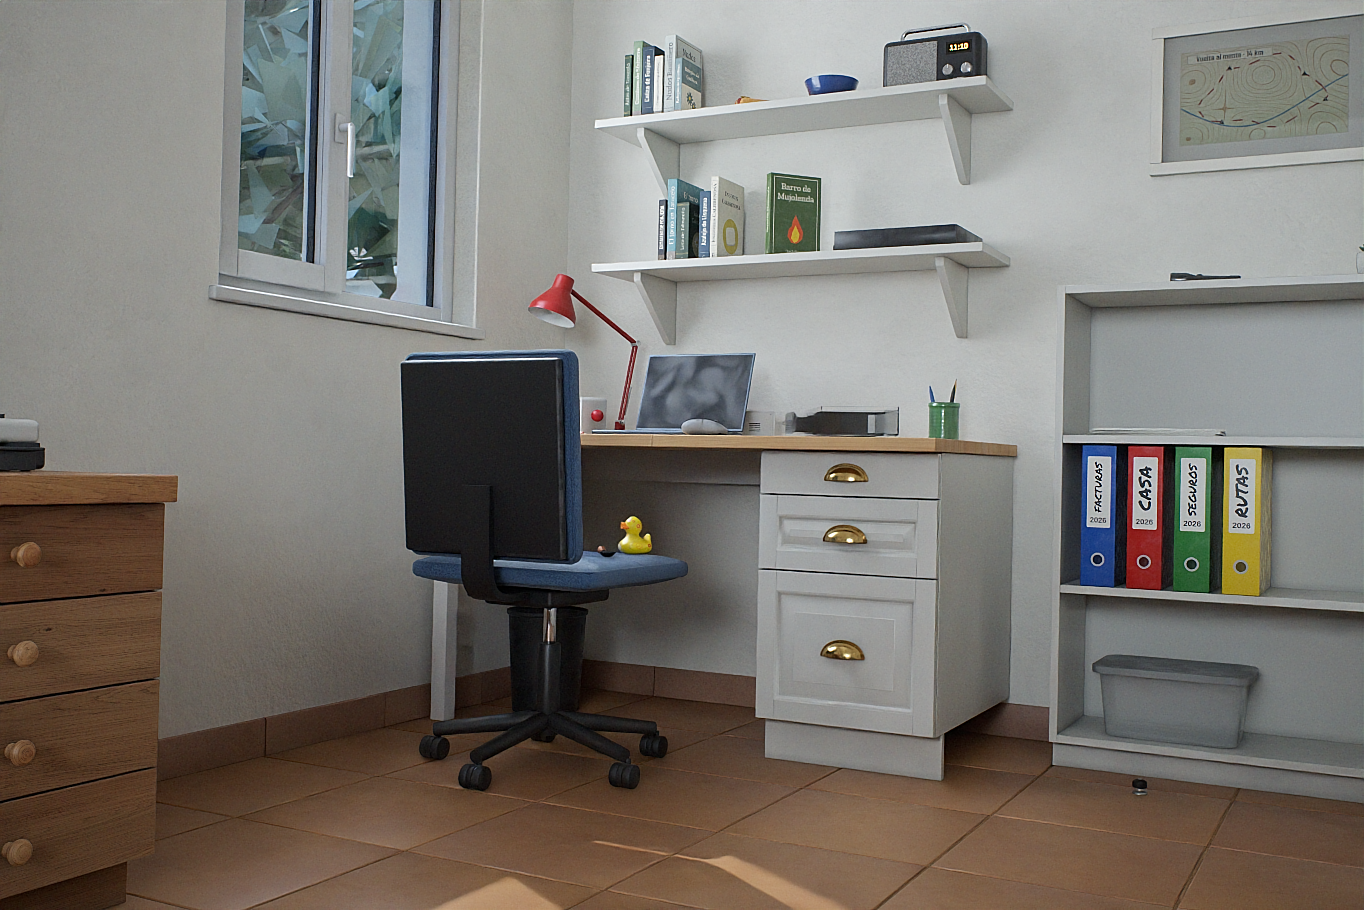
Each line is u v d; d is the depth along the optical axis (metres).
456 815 2.553
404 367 2.827
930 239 3.305
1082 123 3.382
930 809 2.680
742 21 3.833
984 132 3.498
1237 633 3.166
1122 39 3.341
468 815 2.555
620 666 3.958
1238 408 3.177
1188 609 3.218
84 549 1.878
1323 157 3.105
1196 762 2.965
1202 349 3.218
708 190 3.871
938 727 2.903
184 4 2.801
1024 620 3.420
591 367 4.041
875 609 2.947
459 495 2.781
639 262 3.671
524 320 3.896
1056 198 3.408
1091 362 3.338
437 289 3.688
